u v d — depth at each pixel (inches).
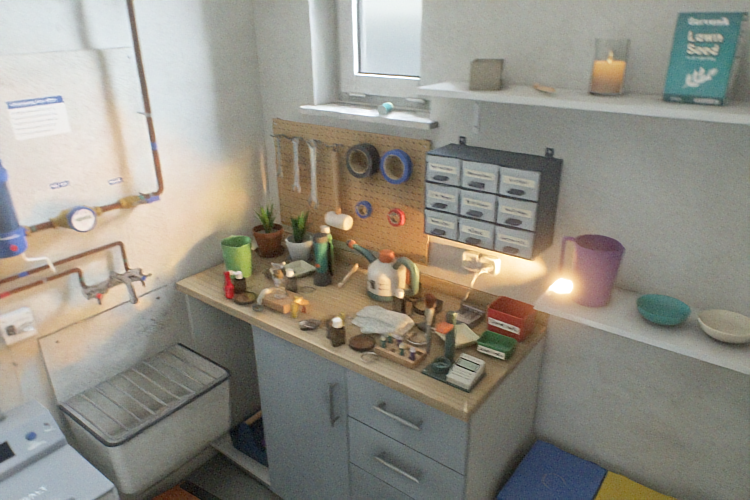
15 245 59.05
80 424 68.54
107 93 67.64
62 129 64.49
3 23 58.14
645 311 53.88
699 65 46.83
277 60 82.76
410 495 64.81
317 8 77.10
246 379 97.18
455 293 75.75
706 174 53.39
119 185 71.57
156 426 69.19
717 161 52.49
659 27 51.85
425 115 72.64
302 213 83.89
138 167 73.06
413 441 61.41
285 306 72.30
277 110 86.18
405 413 60.72
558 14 56.85
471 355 63.43
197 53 76.81
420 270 79.04
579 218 62.43
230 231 88.79
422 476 62.40
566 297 60.12
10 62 58.84
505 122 64.10
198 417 74.69
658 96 52.34
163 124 75.24
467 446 56.93
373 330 67.20
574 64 57.47
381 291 74.49
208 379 82.11
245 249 80.48
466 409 54.95
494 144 65.82
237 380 95.47
